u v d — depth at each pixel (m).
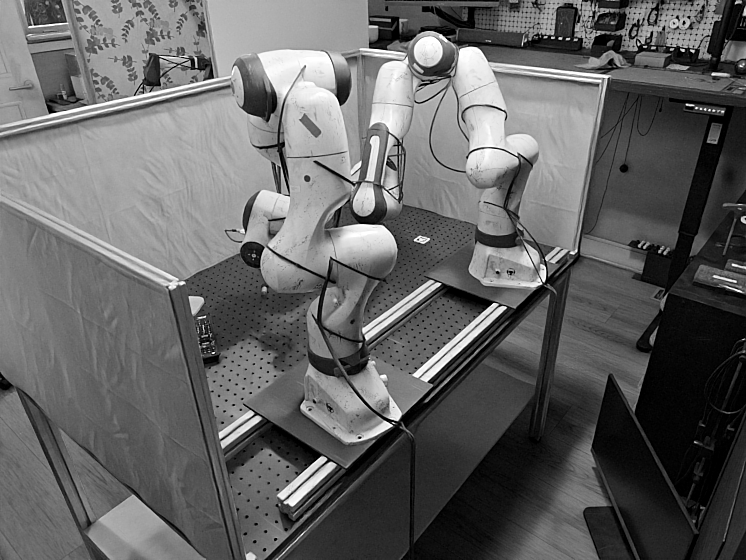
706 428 1.845
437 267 1.730
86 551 1.907
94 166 1.460
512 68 1.741
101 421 1.038
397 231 2.054
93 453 1.179
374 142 1.477
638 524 1.736
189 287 1.745
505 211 1.556
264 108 0.997
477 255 1.657
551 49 3.038
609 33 2.980
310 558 1.616
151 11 3.100
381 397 1.154
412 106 1.520
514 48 3.085
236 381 1.369
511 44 3.116
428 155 2.099
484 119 1.468
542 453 2.235
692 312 1.761
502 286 1.627
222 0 2.173
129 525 1.718
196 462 0.822
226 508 0.854
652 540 1.646
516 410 2.106
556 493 2.074
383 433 1.149
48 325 0.994
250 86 0.978
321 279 1.038
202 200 1.752
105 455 1.109
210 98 1.666
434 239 1.995
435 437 1.999
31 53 3.572
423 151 2.104
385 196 1.504
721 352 1.754
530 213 1.932
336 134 0.978
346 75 1.048
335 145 0.979
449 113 1.967
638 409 2.025
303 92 0.964
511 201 1.558
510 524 1.968
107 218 1.531
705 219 3.070
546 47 3.077
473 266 1.682
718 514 1.199
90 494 2.104
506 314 1.564
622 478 1.846
